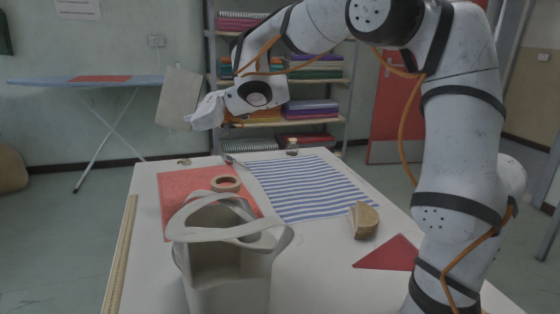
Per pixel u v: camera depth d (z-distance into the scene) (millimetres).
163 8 2637
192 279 754
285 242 554
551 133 3796
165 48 2752
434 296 551
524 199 2739
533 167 3415
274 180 1249
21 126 2619
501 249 2088
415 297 583
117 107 2802
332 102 3049
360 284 763
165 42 2735
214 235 453
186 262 694
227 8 2794
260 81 770
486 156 444
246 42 793
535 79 3915
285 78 855
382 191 2763
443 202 429
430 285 552
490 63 448
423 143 3303
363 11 469
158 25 2670
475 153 446
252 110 897
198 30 2784
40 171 2780
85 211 2289
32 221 2152
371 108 3683
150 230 923
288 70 748
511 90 4206
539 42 3840
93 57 2604
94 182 2693
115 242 1988
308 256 848
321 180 1268
